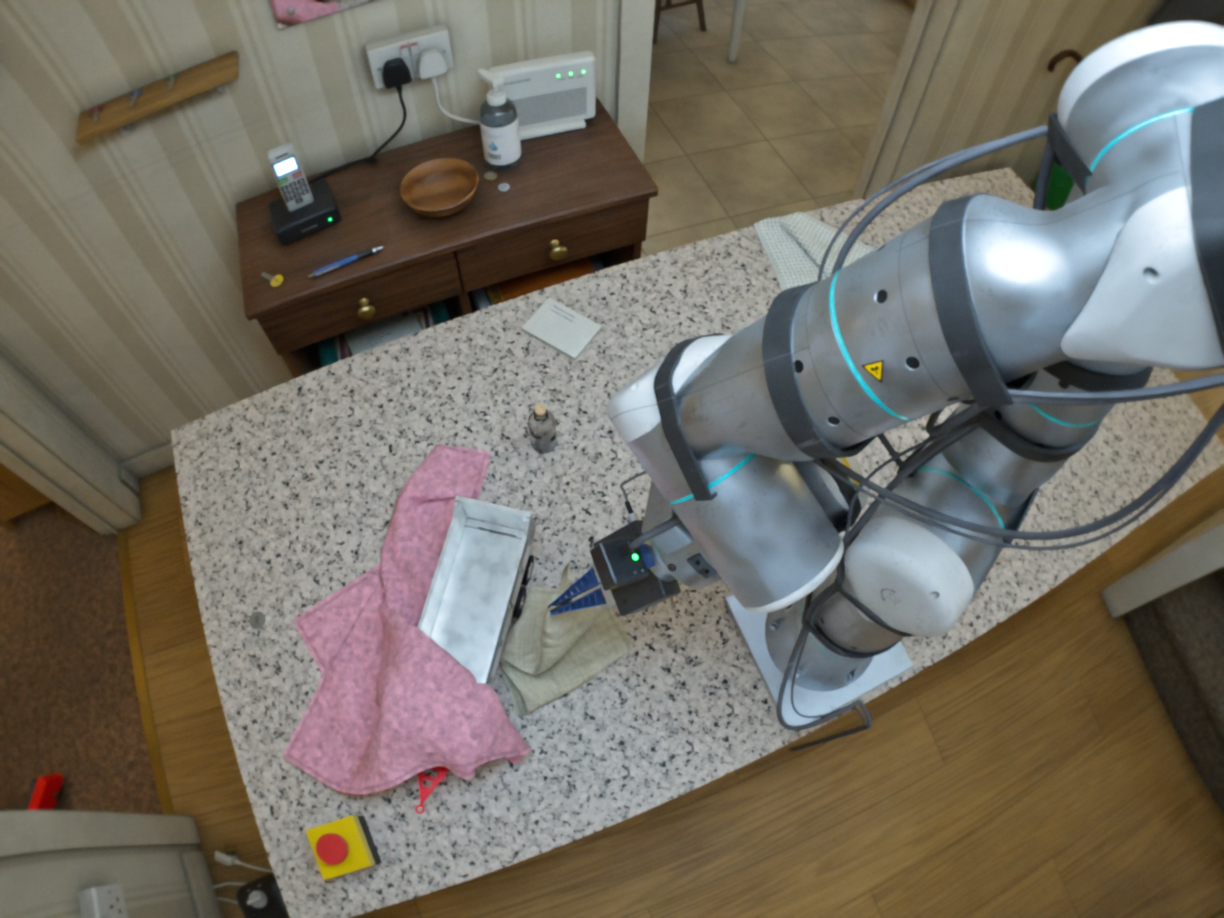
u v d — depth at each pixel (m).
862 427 0.429
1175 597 1.543
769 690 0.928
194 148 1.134
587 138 1.323
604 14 1.226
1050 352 0.325
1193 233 0.228
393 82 1.147
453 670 0.824
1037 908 1.411
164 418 1.745
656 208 2.312
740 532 0.546
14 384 1.324
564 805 0.875
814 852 1.508
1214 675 1.451
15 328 1.256
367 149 1.319
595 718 0.923
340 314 1.261
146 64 0.944
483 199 1.249
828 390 0.417
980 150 0.401
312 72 1.112
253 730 0.902
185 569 1.780
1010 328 0.323
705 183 2.369
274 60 1.055
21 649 1.659
